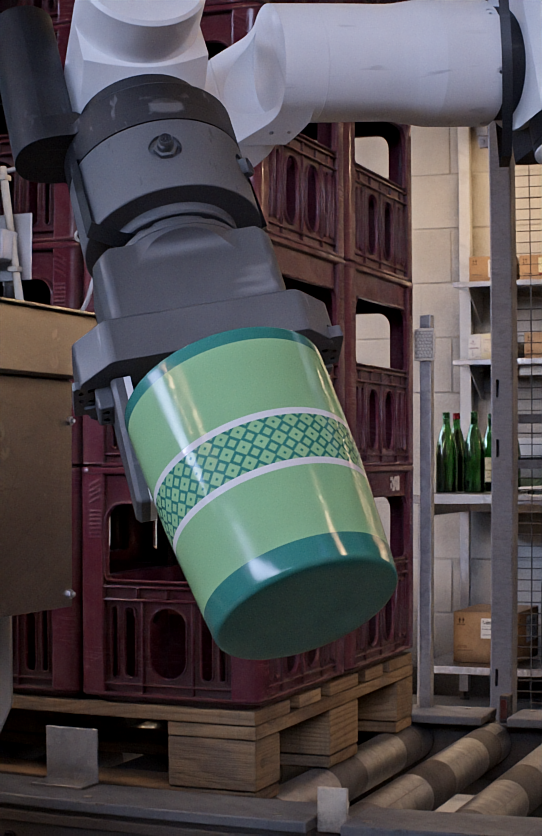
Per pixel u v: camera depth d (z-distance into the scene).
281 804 2.296
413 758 3.057
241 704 2.395
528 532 6.805
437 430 6.960
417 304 7.004
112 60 0.792
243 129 0.865
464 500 6.139
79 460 2.495
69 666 2.481
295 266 2.542
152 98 0.771
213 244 0.750
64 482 1.532
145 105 0.769
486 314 6.891
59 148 0.788
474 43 0.861
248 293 0.739
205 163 0.757
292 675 2.518
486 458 6.554
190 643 2.418
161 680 2.435
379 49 0.848
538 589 6.783
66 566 1.533
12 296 1.738
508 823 2.156
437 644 6.940
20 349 1.399
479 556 6.881
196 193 0.752
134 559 3.300
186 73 0.807
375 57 0.847
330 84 0.845
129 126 0.763
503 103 0.872
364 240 2.859
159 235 0.745
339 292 2.713
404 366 3.082
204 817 2.236
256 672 2.374
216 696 2.401
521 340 6.833
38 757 2.757
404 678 3.066
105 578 2.470
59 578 1.520
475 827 2.136
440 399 6.958
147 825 2.268
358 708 3.046
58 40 2.511
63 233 2.499
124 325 0.721
